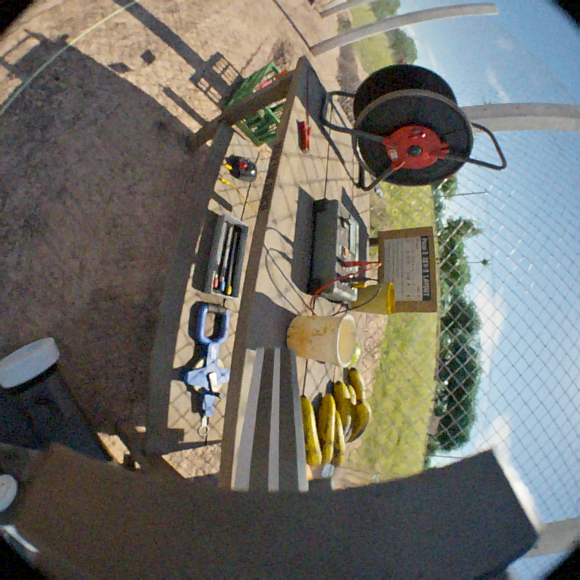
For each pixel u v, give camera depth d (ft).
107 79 1.724
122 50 1.735
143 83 2.150
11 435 0.750
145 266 2.479
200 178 2.201
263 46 4.197
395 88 1.667
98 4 1.065
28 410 0.891
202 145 3.066
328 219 1.493
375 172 2.165
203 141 2.784
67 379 1.623
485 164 1.574
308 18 6.612
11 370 0.870
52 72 1.093
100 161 1.922
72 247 1.764
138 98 2.150
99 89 1.684
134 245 2.361
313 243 1.565
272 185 1.251
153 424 1.668
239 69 3.613
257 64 4.050
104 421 1.867
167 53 2.316
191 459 2.702
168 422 1.791
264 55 4.242
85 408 1.722
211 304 2.226
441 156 1.661
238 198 2.644
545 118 1.935
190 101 2.828
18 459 0.722
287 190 1.340
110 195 2.079
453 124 1.406
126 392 2.154
